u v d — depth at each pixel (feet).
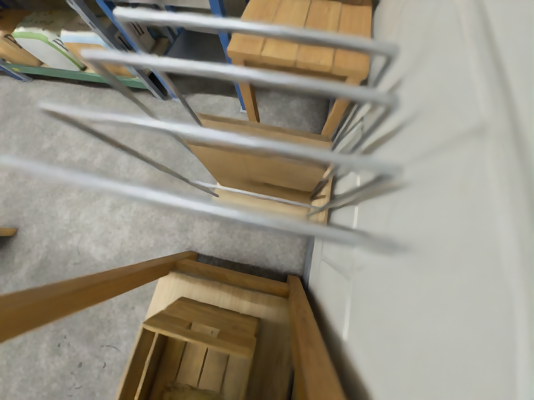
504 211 0.337
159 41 3.003
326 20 1.346
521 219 0.311
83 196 2.570
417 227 0.557
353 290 0.893
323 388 0.646
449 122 0.508
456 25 0.541
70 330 2.049
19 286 2.181
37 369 1.914
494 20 0.418
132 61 0.646
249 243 2.397
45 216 2.471
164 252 2.348
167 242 2.387
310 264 2.022
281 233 2.442
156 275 1.561
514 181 0.333
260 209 2.374
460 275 0.394
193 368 1.486
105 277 1.099
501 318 0.304
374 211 0.850
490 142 0.386
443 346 0.395
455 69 0.518
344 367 0.826
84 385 1.886
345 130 1.247
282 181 1.702
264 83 0.631
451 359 0.371
